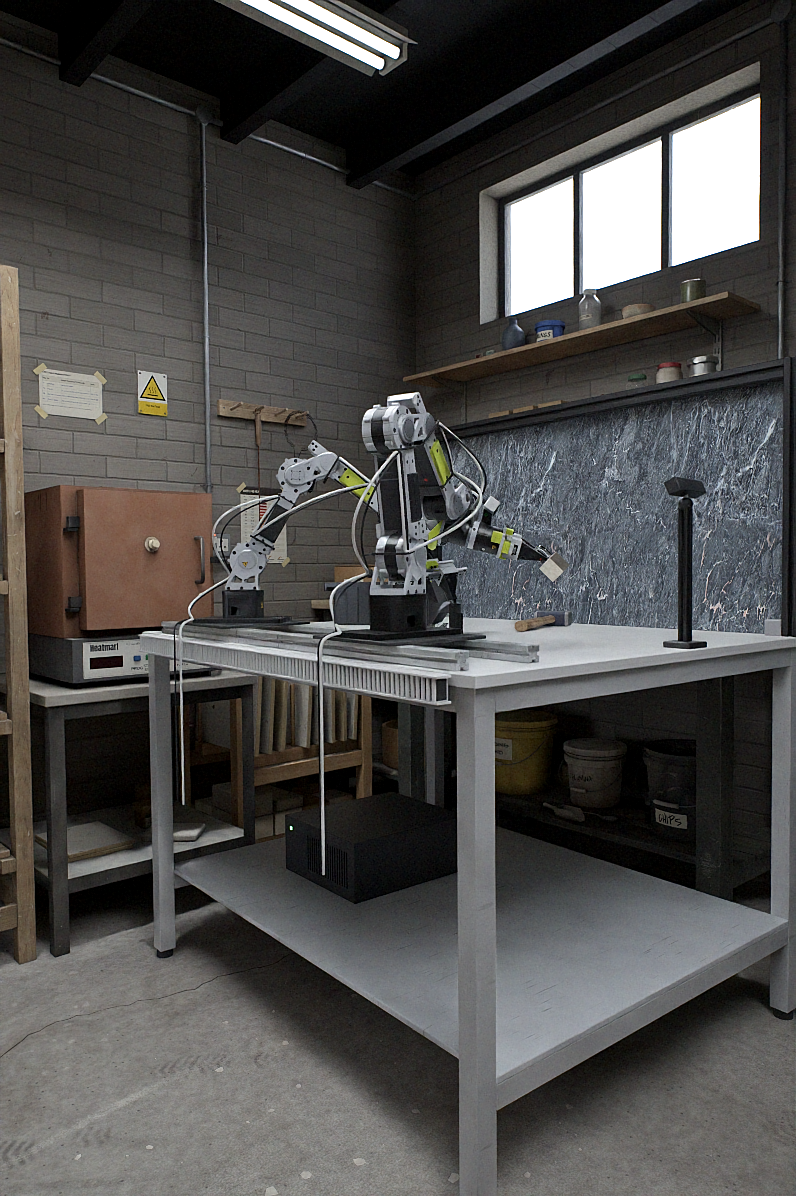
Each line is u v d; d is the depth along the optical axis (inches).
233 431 128.47
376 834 81.01
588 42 104.48
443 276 146.65
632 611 88.35
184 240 122.43
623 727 122.21
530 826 131.89
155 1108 63.48
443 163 145.73
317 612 139.59
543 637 75.75
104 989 81.64
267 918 75.59
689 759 95.47
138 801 116.67
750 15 104.85
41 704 87.80
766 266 104.41
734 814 109.94
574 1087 65.57
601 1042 58.06
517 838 97.31
